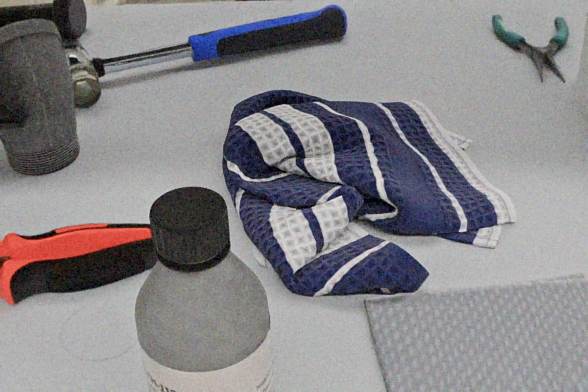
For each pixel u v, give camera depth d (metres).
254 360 0.355
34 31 0.593
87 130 0.680
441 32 0.815
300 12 0.865
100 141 0.665
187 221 0.323
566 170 0.609
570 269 0.518
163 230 0.321
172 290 0.336
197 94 0.724
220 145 0.653
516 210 0.571
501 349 0.456
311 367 0.459
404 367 0.449
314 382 0.450
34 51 0.591
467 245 0.542
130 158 0.642
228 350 0.341
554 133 0.653
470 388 0.434
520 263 0.525
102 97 0.727
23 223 0.578
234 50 0.767
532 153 0.630
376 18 0.846
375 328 0.475
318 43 0.801
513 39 0.775
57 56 0.606
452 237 0.544
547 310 0.477
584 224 0.555
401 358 0.454
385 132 0.622
